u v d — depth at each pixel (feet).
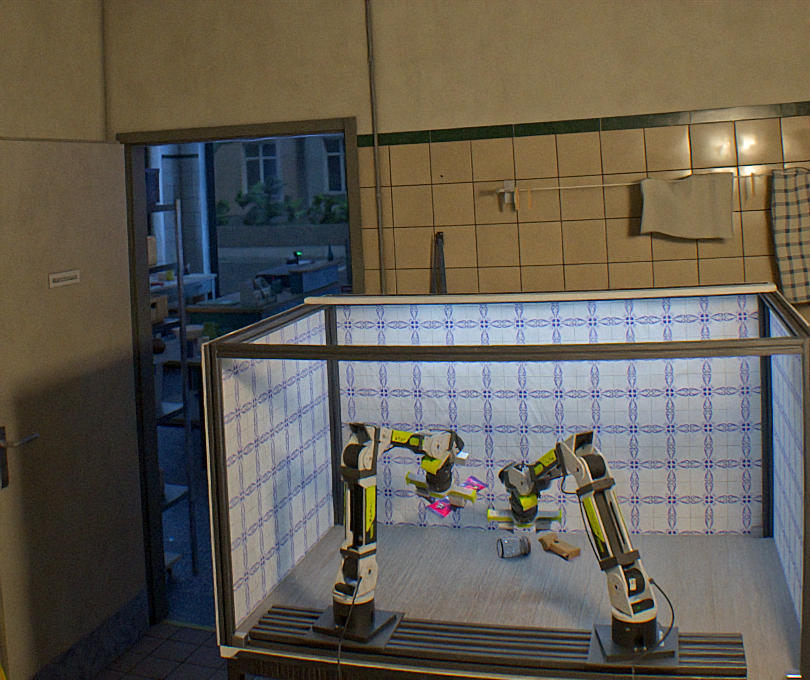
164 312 14.482
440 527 8.977
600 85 10.717
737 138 10.069
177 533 15.925
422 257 11.347
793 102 9.854
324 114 11.999
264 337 8.085
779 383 7.431
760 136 9.972
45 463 10.478
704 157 10.192
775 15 10.016
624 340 8.543
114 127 13.178
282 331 8.471
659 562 7.598
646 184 9.639
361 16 11.925
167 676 10.847
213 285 32.483
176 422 20.072
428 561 8.164
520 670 5.972
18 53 11.601
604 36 10.748
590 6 10.840
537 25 11.063
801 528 6.148
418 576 7.846
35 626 9.872
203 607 12.862
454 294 9.080
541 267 10.787
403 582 7.743
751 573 7.103
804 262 8.902
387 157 11.631
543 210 10.842
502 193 11.047
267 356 6.830
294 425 8.534
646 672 5.689
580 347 6.046
